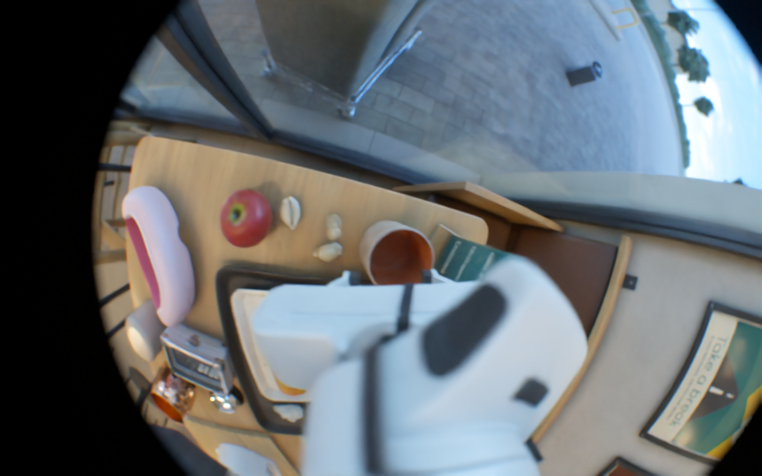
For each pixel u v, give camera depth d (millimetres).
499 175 1133
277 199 230
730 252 223
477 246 290
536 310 54
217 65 156
